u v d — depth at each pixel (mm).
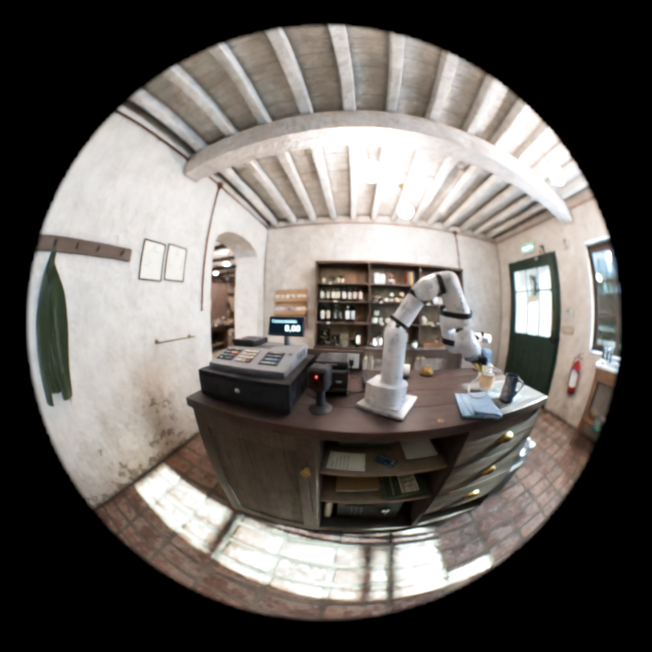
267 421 503
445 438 554
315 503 519
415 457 553
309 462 503
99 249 435
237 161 1040
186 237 1271
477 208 1734
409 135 736
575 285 597
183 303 1354
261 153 999
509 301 2161
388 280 2525
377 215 2674
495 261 2361
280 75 355
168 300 1173
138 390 814
